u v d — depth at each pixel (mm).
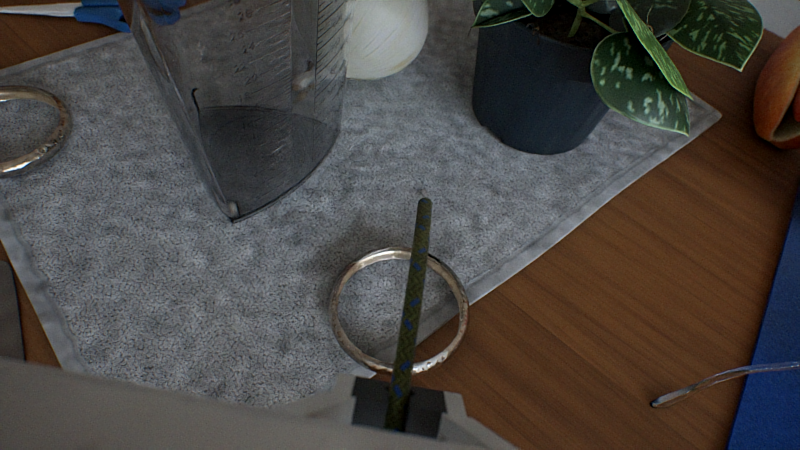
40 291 252
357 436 90
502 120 330
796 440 255
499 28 276
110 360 238
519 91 303
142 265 267
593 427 251
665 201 341
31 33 361
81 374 94
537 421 250
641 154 358
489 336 272
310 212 298
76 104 323
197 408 89
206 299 261
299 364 248
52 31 364
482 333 273
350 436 90
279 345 252
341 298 270
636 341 280
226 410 90
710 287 306
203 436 81
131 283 261
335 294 259
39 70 336
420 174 324
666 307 295
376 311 268
